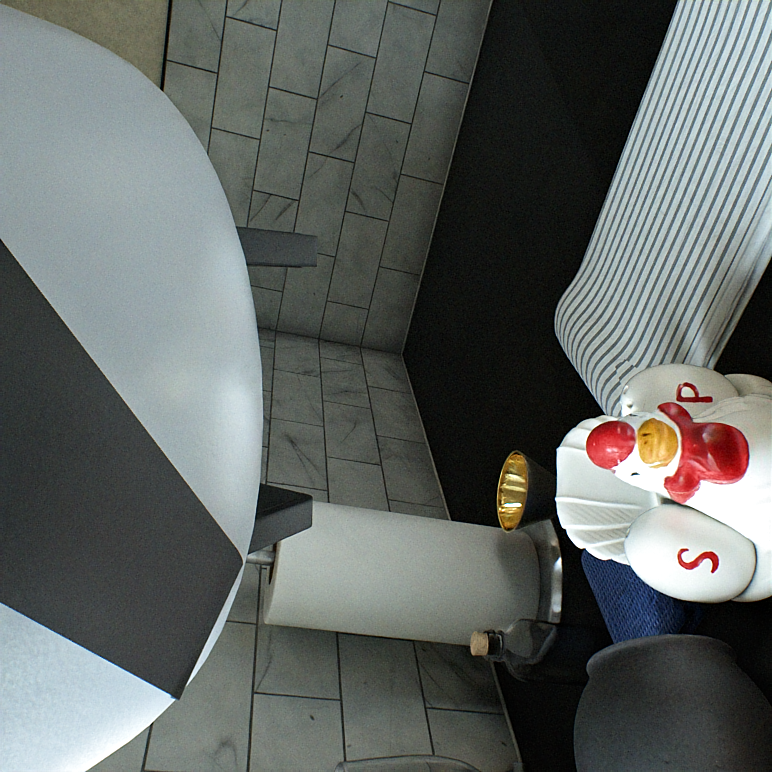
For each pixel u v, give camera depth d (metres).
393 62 1.143
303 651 0.680
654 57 0.601
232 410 0.069
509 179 0.912
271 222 1.225
